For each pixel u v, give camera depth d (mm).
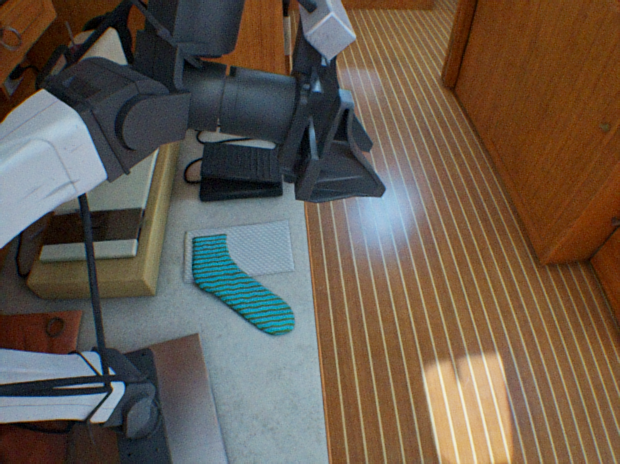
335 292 1481
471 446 1142
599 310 1401
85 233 309
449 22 2819
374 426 1195
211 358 587
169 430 505
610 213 1271
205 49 271
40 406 300
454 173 1839
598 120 1115
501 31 1630
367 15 2847
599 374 1248
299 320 624
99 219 623
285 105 308
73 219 652
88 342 597
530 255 1564
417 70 2372
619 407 1168
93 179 240
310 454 506
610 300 1395
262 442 515
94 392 331
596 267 1483
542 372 1272
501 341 1350
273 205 762
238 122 310
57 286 600
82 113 210
